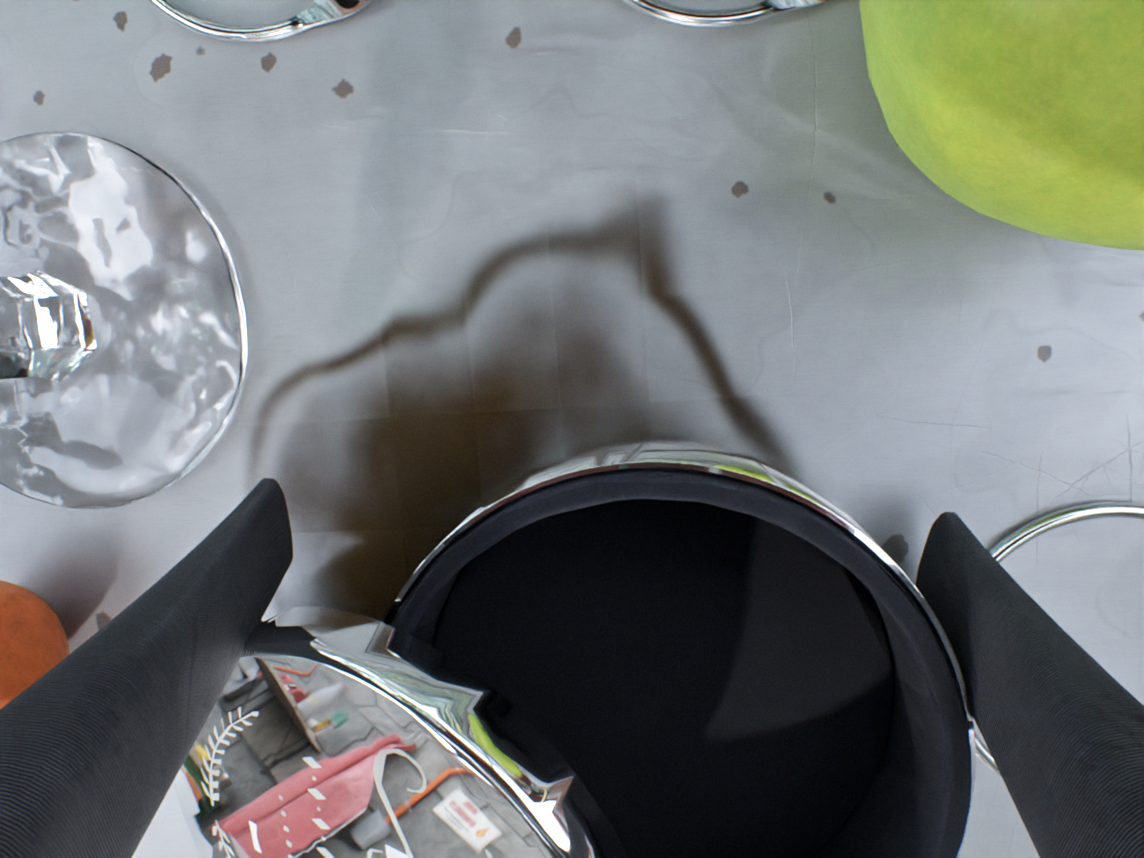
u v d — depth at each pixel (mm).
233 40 132
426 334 137
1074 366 126
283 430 142
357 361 139
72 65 137
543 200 132
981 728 106
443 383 138
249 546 115
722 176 128
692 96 127
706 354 132
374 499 142
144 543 149
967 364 128
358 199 135
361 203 135
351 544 144
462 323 136
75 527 150
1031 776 93
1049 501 130
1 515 151
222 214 138
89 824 79
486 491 139
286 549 129
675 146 128
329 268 137
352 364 139
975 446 130
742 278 130
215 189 137
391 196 134
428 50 130
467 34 129
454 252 135
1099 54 73
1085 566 131
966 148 89
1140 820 76
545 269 133
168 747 94
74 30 136
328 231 136
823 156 126
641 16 126
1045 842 90
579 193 131
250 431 143
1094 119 77
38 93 138
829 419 132
